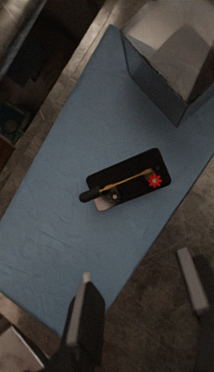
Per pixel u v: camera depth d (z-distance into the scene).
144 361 0.271
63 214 0.278
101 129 0.263
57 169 0.276
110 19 0.254
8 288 0.298
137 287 0.267
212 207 0.246
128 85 0.254
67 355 0.102
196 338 0.258
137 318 0.269
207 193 0.246
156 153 0.242
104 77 0.259
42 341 0.294
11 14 0.170
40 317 0.292
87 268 0.276
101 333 0.127
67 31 0.826
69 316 0.127
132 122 0.256
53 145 0.275
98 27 0.279
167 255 0.258
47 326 0.291
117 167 0.250
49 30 0.836
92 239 0.273
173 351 0.264
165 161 0.252
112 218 0.266
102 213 0.268
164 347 0.265
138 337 0.270
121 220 0.265
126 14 0.251
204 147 0.243
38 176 0.281
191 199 0.250
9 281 0.297
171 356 0.264
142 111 0.253
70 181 0.273
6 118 0.807
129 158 0.247
